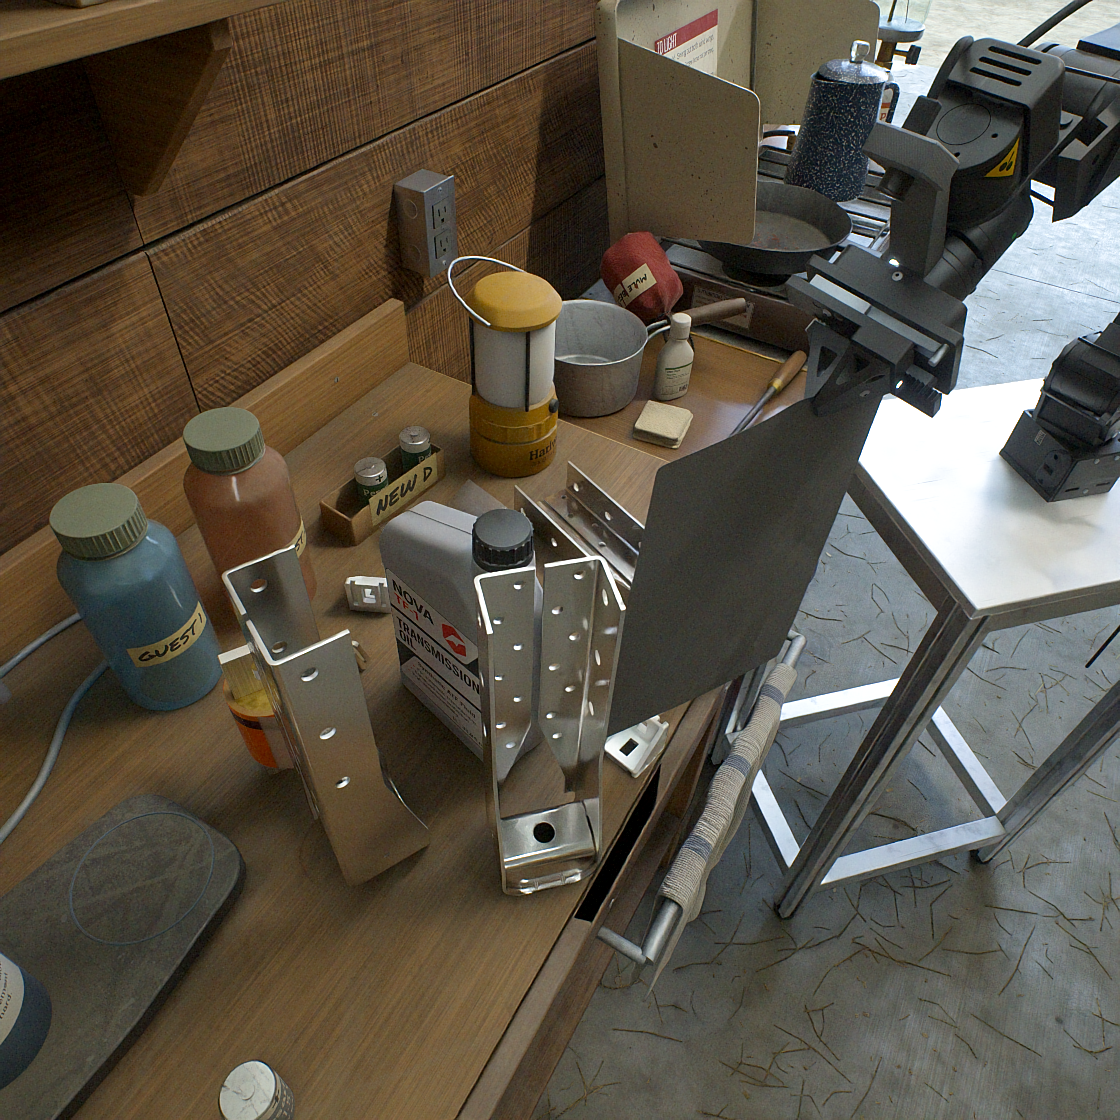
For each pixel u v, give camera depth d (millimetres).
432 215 1005
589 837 622
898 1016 1393
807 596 2046
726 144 1128
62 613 787
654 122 1160
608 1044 1345
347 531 866
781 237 1358
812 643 1943
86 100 645
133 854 614
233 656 581
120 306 740
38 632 772
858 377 491
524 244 1316
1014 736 1788
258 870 636
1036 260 3388
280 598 485
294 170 853
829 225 1361
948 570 891
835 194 1460
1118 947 1488
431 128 1011
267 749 630
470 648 596
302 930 606
